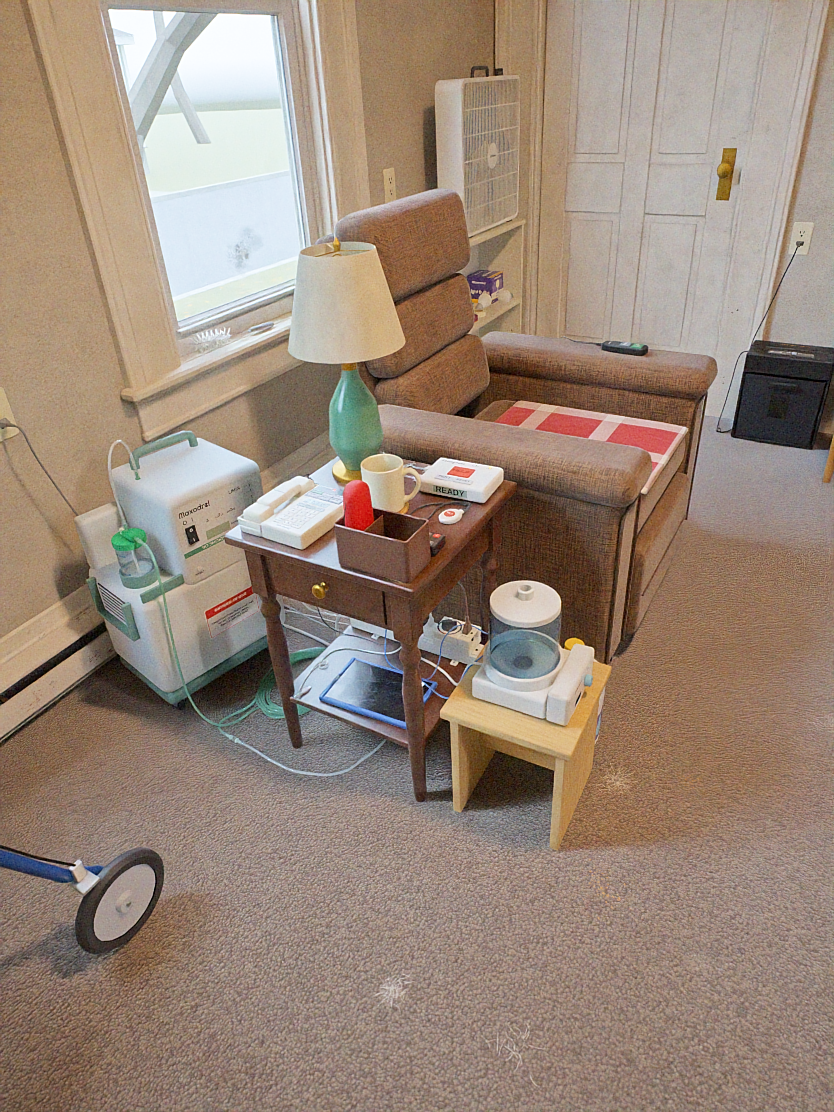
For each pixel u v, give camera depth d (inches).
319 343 55.47
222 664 75.47
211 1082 47.24
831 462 106.70
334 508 57.47
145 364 77.44
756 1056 47.01
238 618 74.37
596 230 126.77
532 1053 47.76
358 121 97.55
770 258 113.89
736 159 111.81
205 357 84.04
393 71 103.26
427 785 66.05
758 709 71.81
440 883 58.04
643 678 76.15
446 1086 46.44
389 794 65.42
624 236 124.86
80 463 74.40
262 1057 48.31
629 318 131.08
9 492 68.57
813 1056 46.86
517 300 134.27
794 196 109.53
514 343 89.35
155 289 76.50
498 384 91.43
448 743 70.05
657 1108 44.94
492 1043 48.36
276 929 55.53
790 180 107.97
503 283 135.25
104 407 75.31
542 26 114.79
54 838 63.22
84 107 65.63
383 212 69.78
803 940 52.99
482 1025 49.29
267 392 96.07
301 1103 46.04
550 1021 49.30
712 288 122.13
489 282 130.86
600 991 50.74
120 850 61.92
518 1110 45.19
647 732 70.02
